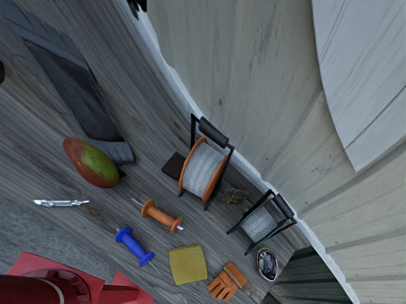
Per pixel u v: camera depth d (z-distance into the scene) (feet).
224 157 1.345
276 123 1.175
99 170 1.173
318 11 0.809
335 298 3.271
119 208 1.543
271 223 1.674
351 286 2.571
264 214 1.631
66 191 1.351
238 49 1.011
